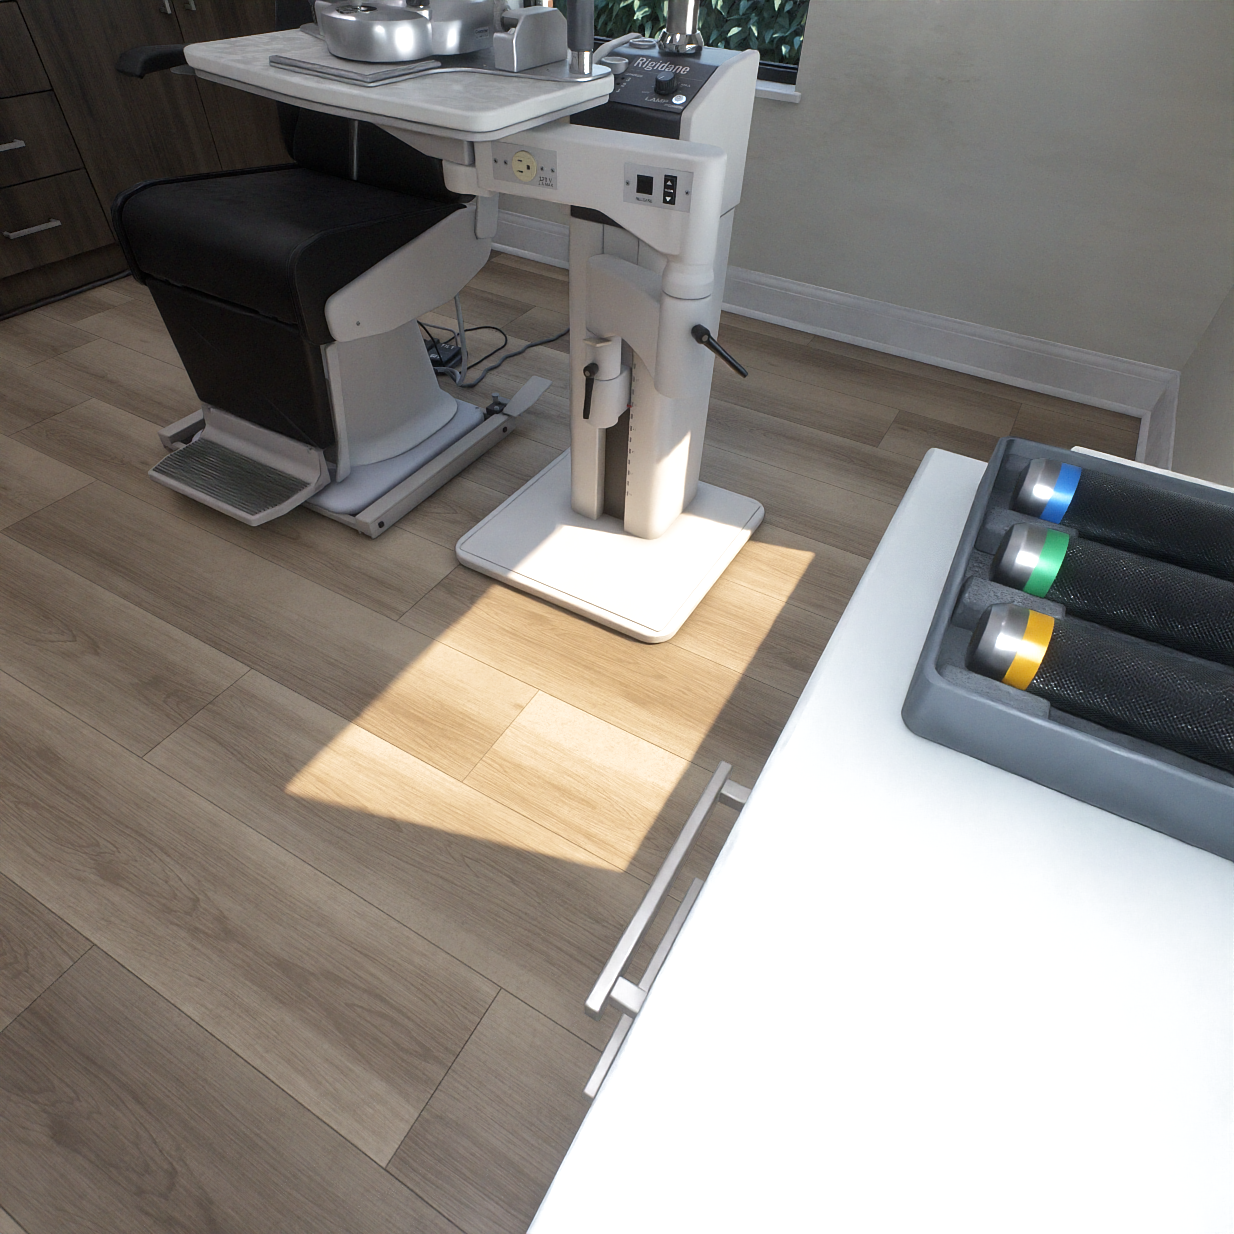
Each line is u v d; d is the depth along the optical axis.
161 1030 0.984
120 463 1.844
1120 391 2.169
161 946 1.057
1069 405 2.210
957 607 0.303
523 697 1.385
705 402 1.581
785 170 2.263
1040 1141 0.194
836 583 1.634
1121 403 2.186
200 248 1.442
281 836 1.177
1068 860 0.248
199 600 1.529
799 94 2.117
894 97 2.030
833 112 2.117
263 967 1.042
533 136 0.999
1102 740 0.245
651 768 1.288
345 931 1.079
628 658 1.461
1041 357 2.215
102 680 1.379
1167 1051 0.210
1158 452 1.862
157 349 2.247
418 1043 0.983
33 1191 0.868
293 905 1.103
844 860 0.245
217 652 1.435
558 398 2.138
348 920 1.090
